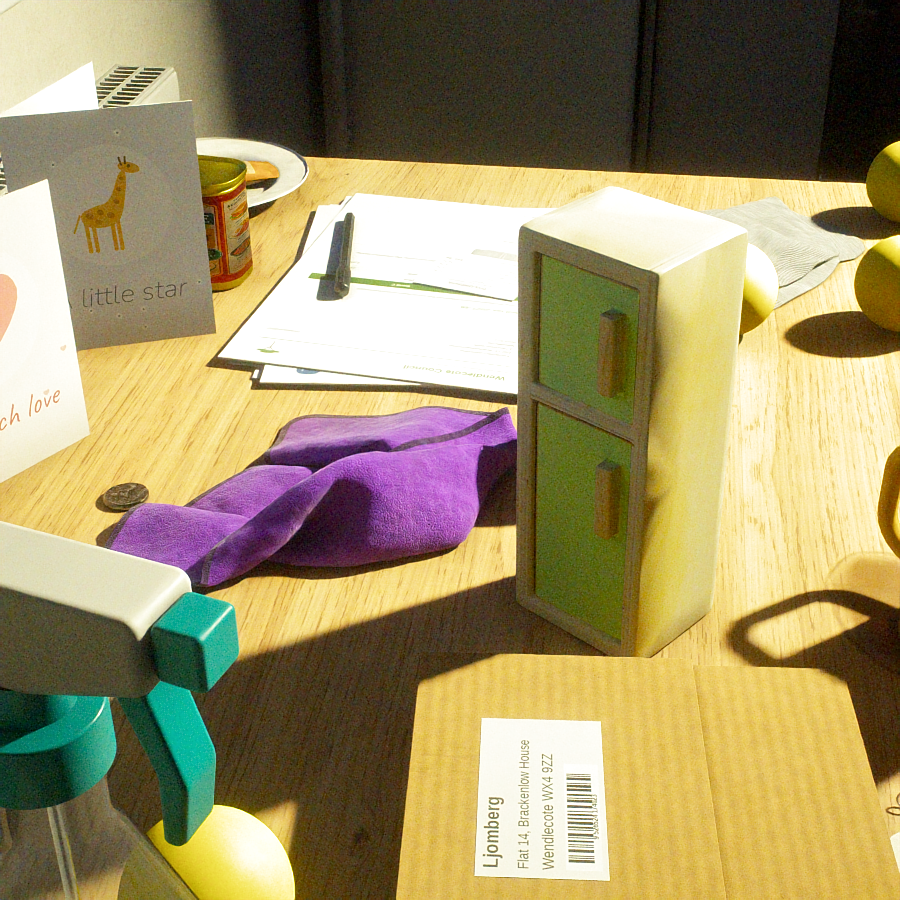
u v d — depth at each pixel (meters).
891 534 0.735
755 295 0.946
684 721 0.603
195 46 1.924
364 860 0.593
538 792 0.569
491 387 0.916
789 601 0.737
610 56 2.405
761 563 0.765
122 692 0.300
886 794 0.623
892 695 0.676
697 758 0.585
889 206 1.125
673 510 0.662
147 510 0.790
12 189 0.909
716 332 0.631
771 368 0.948
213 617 0.295
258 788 0.628
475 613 0.731
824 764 0.586
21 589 0.301
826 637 0.713
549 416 0.664
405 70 2.472
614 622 0.693
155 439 0.877
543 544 0.705
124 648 0.292
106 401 0.917
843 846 0.549
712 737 0.600
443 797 0.567
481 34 2.420
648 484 0.637
